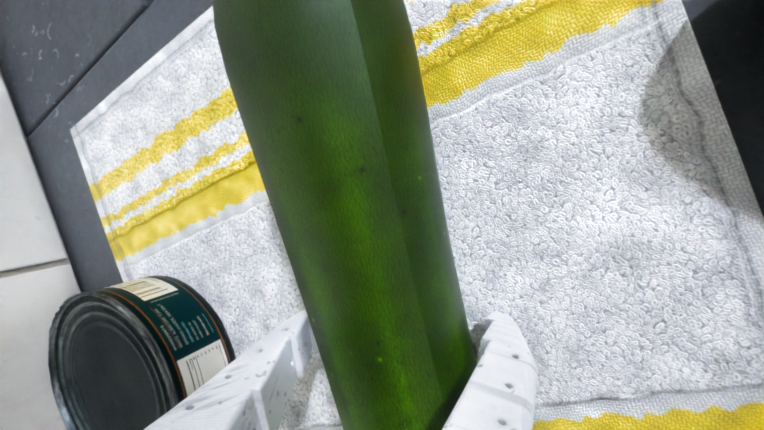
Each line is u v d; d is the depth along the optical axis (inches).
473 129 4.52
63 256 8.72
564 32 4.00
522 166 4.34
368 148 3.24
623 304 4.09
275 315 6.21
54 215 8.96
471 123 4.52
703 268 3.75
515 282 4.54
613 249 4.06
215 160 6.34
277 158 3.40
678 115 3.69
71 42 7.85
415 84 3.54
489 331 3.87
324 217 3.39
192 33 6.20
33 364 7.61
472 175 4.59
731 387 3.78
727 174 3.59
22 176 8.62
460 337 3.86
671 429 4.04
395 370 3.52
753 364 3.68
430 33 4.59
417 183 3.53
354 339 3.57
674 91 3.68
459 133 4.59
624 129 3.89
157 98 6.74
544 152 4.23
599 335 4.22
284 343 3.88
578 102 4.03
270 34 2.99
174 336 5.91
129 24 7.11
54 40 8.09
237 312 6.57
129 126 7.16
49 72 8.32
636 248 3.97
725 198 3.62
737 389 3.76
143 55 6.98
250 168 6.04
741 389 3.75
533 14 4.10
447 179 4.73
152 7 6.73
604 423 4.32
